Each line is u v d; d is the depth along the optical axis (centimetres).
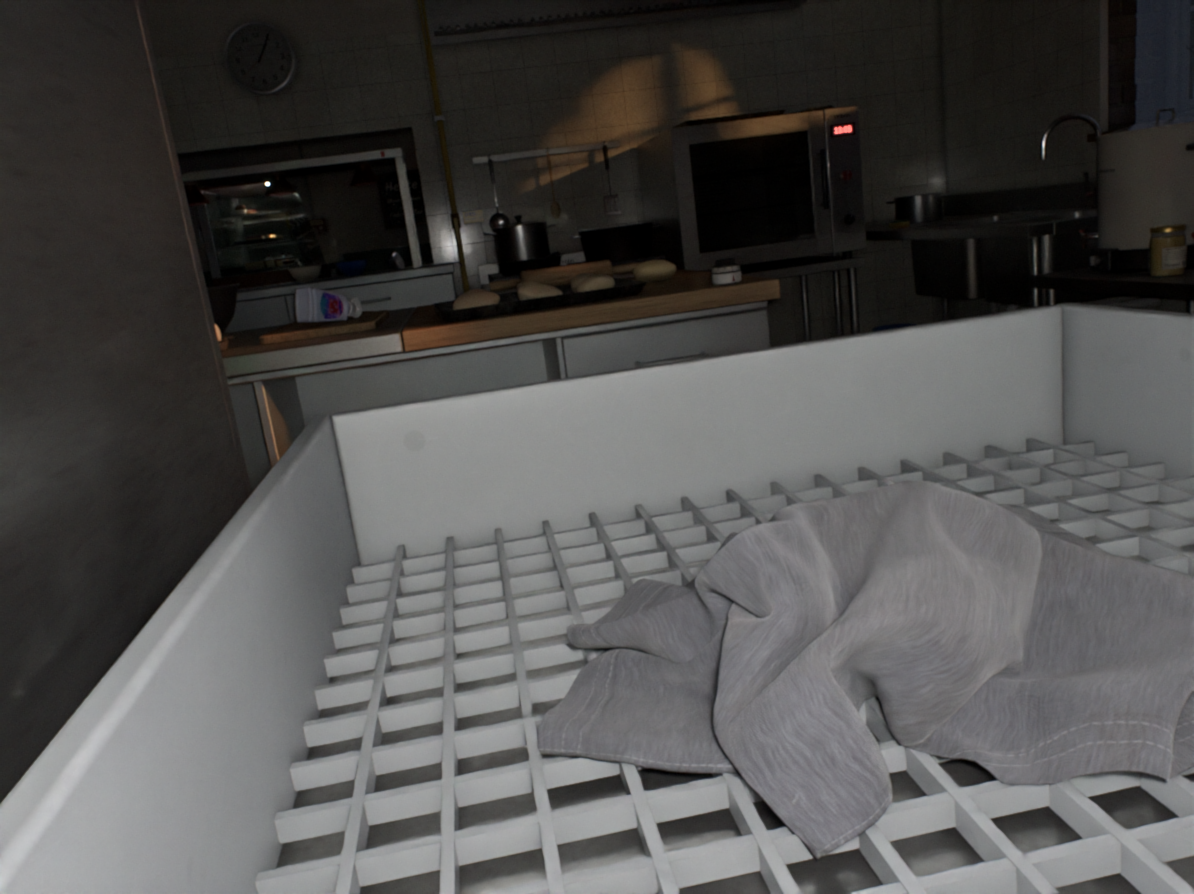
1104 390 57.2
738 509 56.0
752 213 378.9
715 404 57.4
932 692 28.1
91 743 18.5
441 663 39.5
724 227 378.3
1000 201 415.0
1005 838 24.7
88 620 35.0
